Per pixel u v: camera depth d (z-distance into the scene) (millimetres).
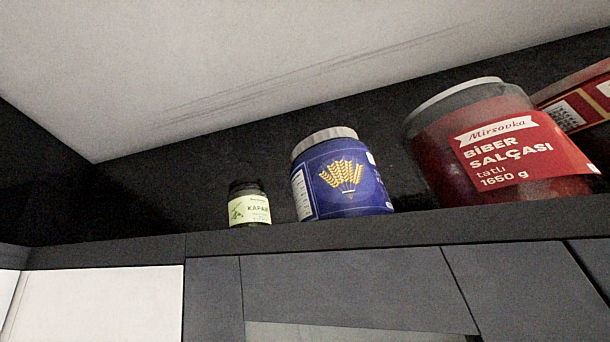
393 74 557
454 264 174
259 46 493
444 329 162
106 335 268
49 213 739
